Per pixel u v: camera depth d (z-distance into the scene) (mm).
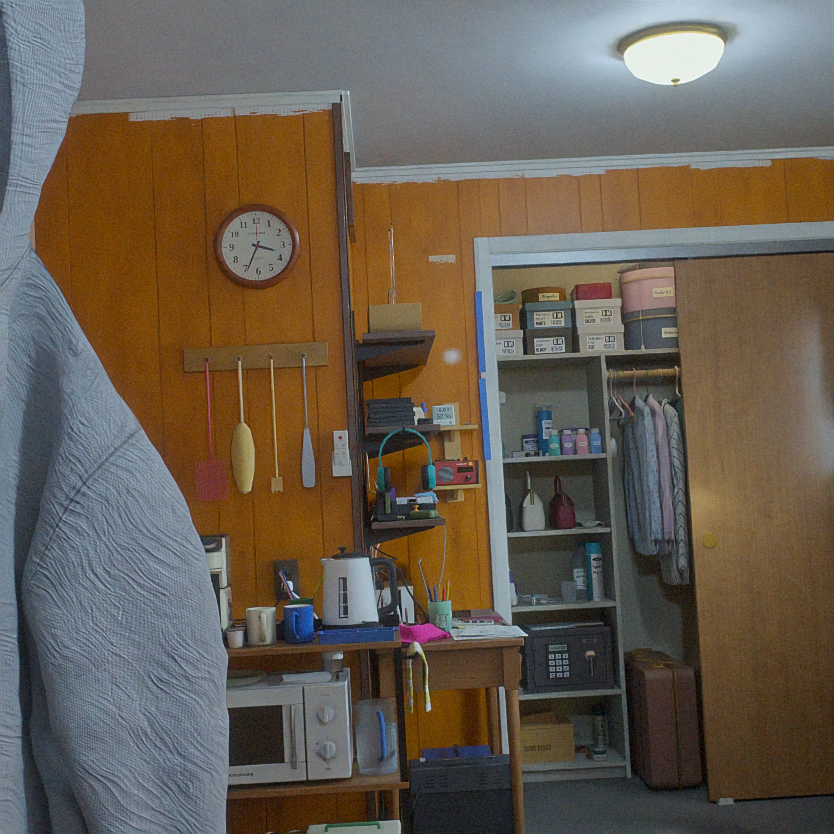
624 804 4792
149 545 1203
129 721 1177
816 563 4783
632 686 5223
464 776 3864
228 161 3858
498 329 5391
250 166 3859
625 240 4812
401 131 4341
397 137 4412
